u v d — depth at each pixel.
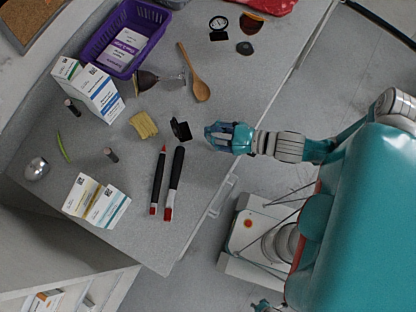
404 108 0.577
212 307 1.714
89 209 0.774
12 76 0.666
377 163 0.526
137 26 0.885
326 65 1.903
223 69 0.884
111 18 0.813
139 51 0.852
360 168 0.537
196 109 0.867
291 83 1.873
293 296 0.663
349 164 0.571
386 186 0.521
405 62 1.952
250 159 1.808
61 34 0.739
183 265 1.730
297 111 1.855
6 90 0.675
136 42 0.848
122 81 0.866
